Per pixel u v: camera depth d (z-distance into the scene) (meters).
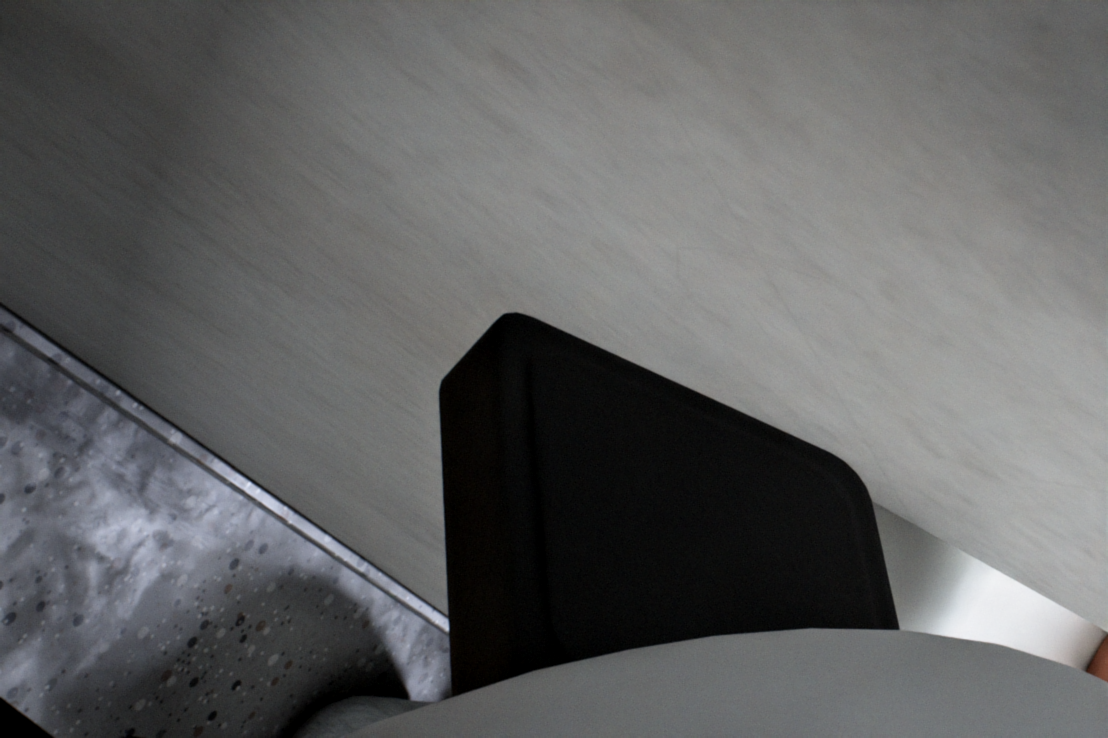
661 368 0.228
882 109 0.119
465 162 0.193
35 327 1.326
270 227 0.306
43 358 1.364
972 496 0.195
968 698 0.065
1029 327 0.139
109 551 1.592
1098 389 0.143
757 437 0.099
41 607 1.559
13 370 1.436
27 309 1.139
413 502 0.691
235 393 0.722
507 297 0.244
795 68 0.121
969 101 0.111
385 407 0.451
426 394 0.383
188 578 1.680
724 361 0.205
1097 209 0.114
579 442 0.089
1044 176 0.114
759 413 0.219
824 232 0.147
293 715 1.879
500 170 0.188
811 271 0.158
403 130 0.196
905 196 0.130
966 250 0.133
